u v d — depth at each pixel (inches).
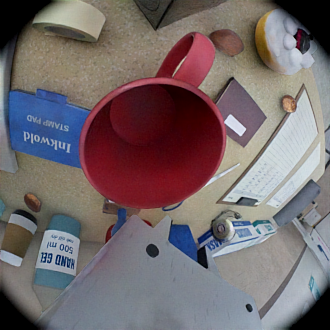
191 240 11.65
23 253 5.79
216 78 5.07
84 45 3.25
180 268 2.03
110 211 7.92
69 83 3.97
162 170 4.78
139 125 5.69
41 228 9.12
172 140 5.67
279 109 6.66
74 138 4.91
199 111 3.12
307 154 11.29
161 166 4.96
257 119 6.50
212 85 5.26
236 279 15.35
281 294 14.42
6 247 4.79
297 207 18.51
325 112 44.83
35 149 4.62
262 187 12.10
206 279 2.14
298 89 5.81
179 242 10.90
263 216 19.98
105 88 4.51
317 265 29.86
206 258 3.95
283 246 29.67
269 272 18.71
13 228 5.86
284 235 36.45
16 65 2.62
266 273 18.24
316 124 8.24
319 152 12.04
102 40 3.32
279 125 7.41
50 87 3.79
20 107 3.37
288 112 6.80
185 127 4.82
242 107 5.87
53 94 3.64
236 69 4.86
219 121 2.37
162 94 5.05
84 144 2.11
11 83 2.94
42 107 3.74
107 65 3.98
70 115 4.30
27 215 7.28
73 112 4.27
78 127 4.69
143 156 5.60
